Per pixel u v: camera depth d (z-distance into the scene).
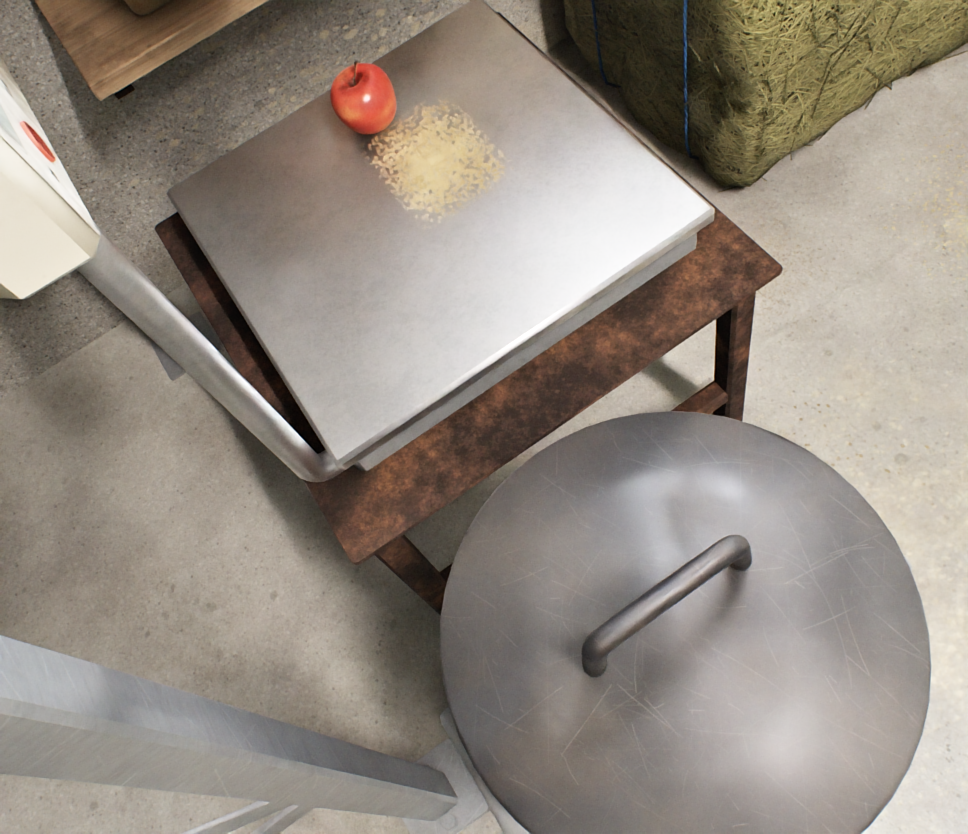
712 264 0.834
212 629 1.141
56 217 0.368
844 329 1.149
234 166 0.917
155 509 1.240
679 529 0.605
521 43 0.912
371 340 0.782
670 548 0.598
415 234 0.827
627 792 0.550
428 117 0.892
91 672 0.414
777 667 0.556
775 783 0.537
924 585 0.990
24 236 0.364
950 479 1.036
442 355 0.760
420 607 1.097
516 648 0.600
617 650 0.575
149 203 1.278
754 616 0.569
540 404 0.804
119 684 0.432
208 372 0.595
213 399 1.305
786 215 1.245
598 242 0.780
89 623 1.181
